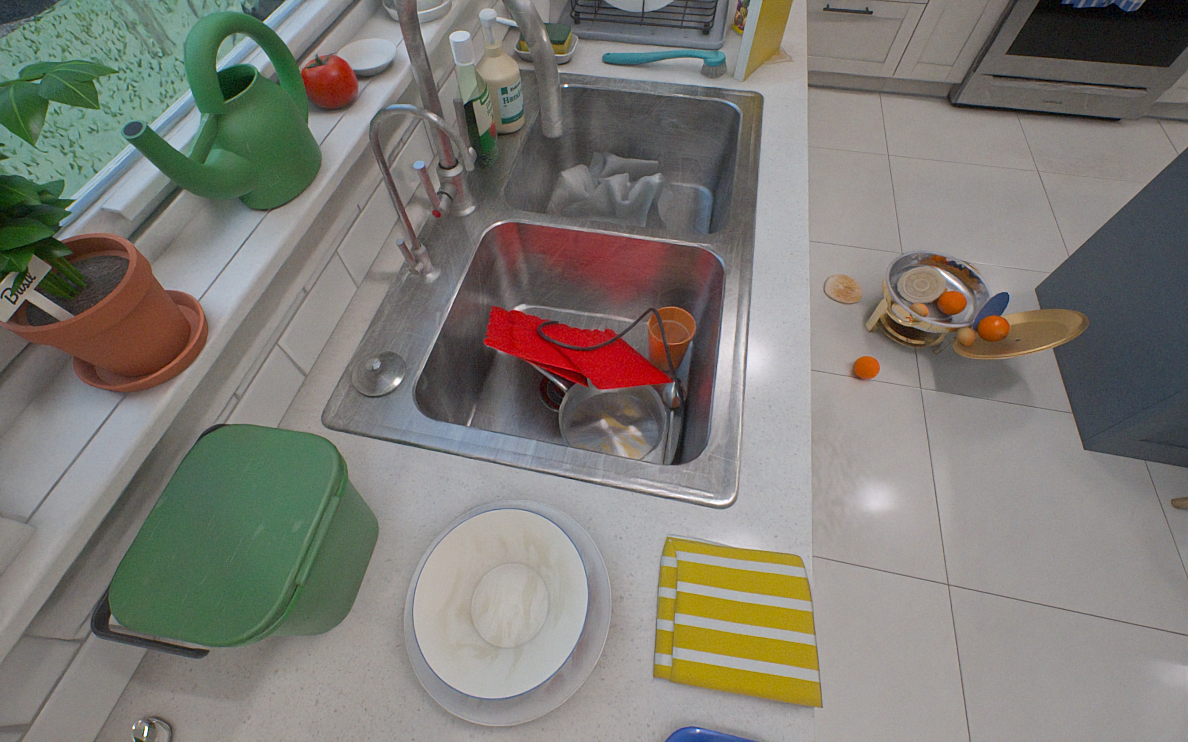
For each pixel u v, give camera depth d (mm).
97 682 465
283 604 385
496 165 895
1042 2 2388
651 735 466
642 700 480
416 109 532
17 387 439
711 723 469
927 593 1355
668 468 596
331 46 733
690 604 515
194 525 415
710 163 1085
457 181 778
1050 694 1232
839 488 1509
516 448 614
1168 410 1330
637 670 493
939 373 1705
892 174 2232
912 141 2347
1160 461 1516
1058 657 1271
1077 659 1268
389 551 557
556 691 467
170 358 460
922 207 2120
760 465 598
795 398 643
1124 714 1208
